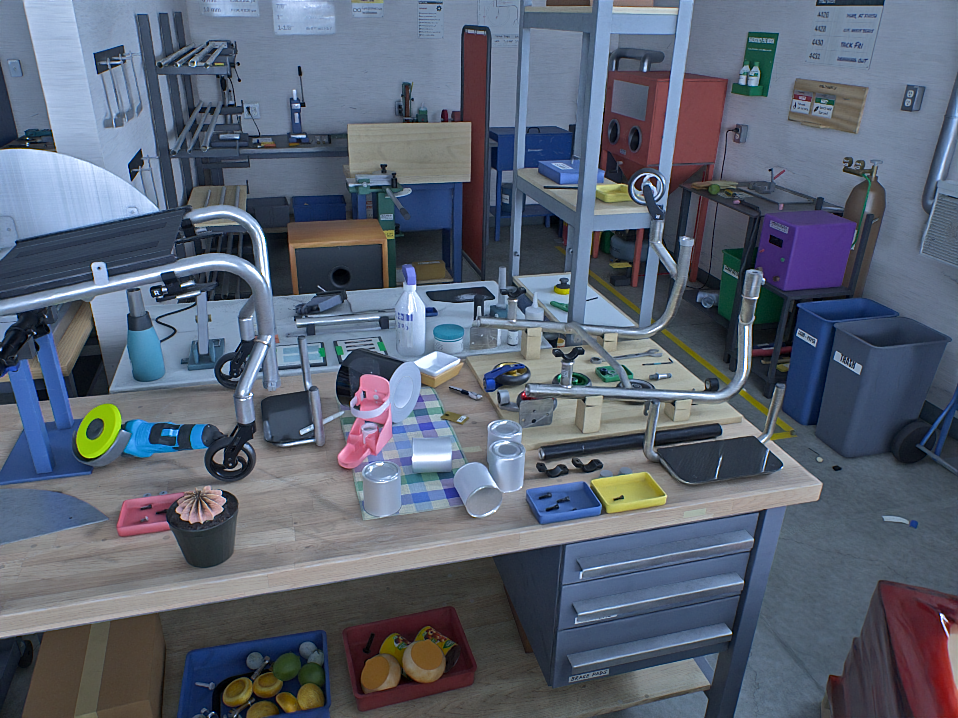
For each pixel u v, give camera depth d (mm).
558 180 2275
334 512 1416
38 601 1191
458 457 1596
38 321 1507
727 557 1636
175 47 4376
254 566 1275
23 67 5245
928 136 3424
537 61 6170
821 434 3398
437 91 6061
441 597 2141
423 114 5700
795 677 2184
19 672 2150
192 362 1964
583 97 2456
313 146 5401
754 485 1523
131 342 1848
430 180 4336
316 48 5688
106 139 2251
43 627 1190
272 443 1623
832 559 2663
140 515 1392
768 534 1617
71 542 1323
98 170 1570
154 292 1316
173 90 3852
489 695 1837
